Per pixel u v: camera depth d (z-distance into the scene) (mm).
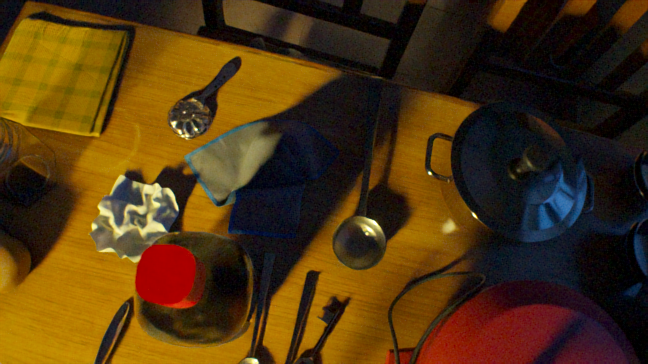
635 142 1101
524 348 378
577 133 583
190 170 496
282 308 463
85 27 530
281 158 468
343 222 482
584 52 757
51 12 536
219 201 486
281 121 520
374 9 1530
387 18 1525
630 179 539
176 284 244
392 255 496
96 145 490
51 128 481
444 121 559
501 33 736
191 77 532
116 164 487
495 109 492
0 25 1328
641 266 518
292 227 486
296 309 464
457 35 1543
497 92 1489
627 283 523
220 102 527
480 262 507
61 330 426
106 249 444
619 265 515
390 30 813
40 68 504
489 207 451
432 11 1562
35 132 485
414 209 516
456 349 377
